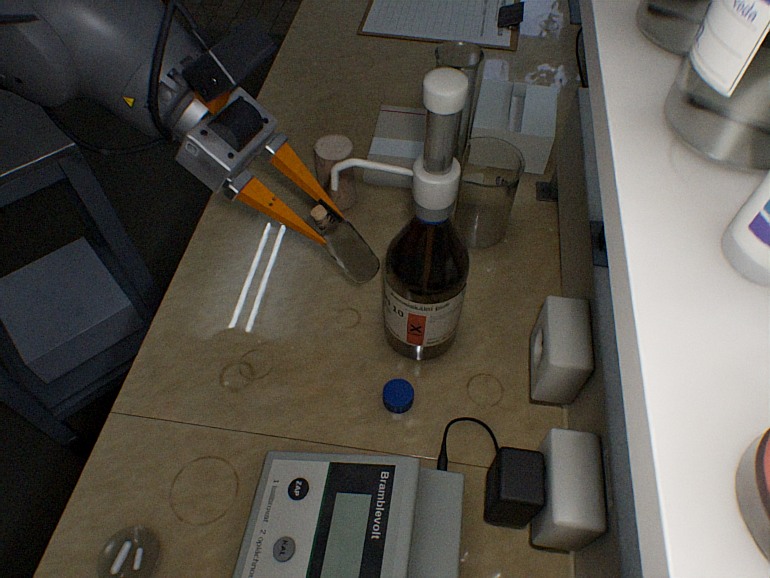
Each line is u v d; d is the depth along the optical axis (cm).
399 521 50.0
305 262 76.7
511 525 56.7
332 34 110.7
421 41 109.3
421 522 52.5
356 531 50.5
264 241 78.9
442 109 41.0
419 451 61.2
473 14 114.7
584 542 45.2
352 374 66.6
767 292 18.5
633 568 39.0
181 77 48.7
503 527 56.6
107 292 133.6
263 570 51.0
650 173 21.8
